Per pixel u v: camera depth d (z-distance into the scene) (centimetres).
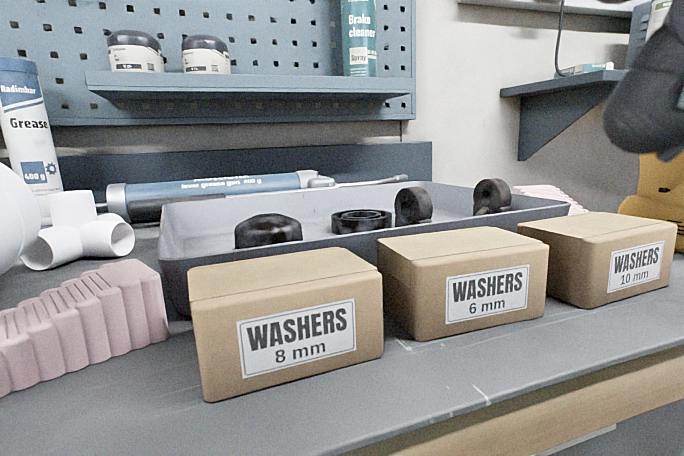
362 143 86.7
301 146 80.0
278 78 63.5
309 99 77.7
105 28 63.8
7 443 15.7
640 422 27.1
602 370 20.3
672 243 27.6
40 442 15.6
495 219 33.7
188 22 67.7
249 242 33.8
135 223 58.7
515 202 44.1
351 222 43.9
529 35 96.9
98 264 38.7
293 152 79.5
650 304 25.7
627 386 21.3
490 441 18.3
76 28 64.9
